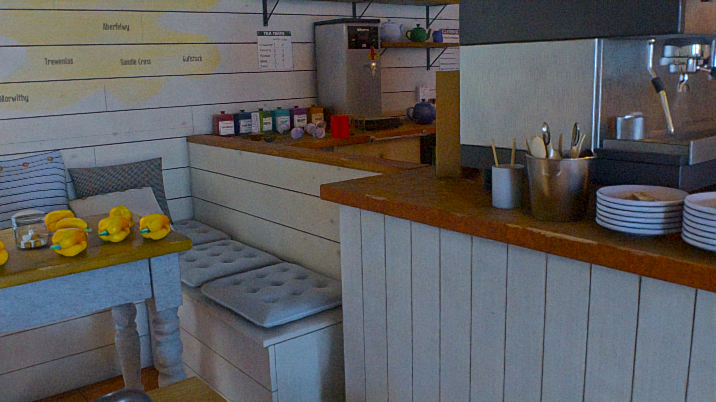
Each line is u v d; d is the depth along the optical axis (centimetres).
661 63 130.1
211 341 216.1
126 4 288.0
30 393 240.9
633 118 123.5
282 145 260.5
